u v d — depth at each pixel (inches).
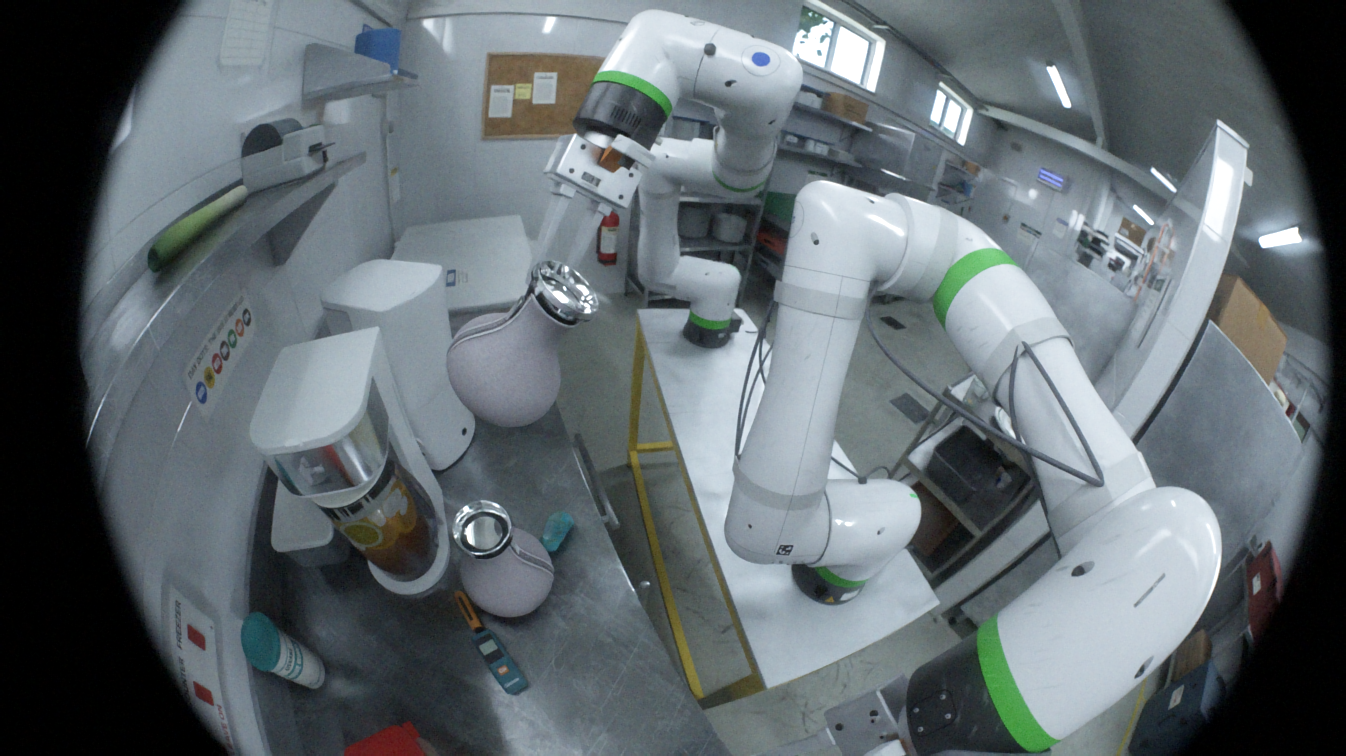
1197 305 15.76
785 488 17.21
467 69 64.59
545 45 70.71
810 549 18.31
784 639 20.45
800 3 91.07
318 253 29.65
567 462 28.98
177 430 5.81
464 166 78.52
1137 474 5.91
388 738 6.96
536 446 29.57
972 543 44.66
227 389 12.01
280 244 19.40
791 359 16.70
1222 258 11.63
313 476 10.09
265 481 14.29
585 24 71.79
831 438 17.68
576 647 17.46
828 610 22.45
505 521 16.80
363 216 45.74
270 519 13.45
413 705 10.75
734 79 14.02
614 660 17.31
